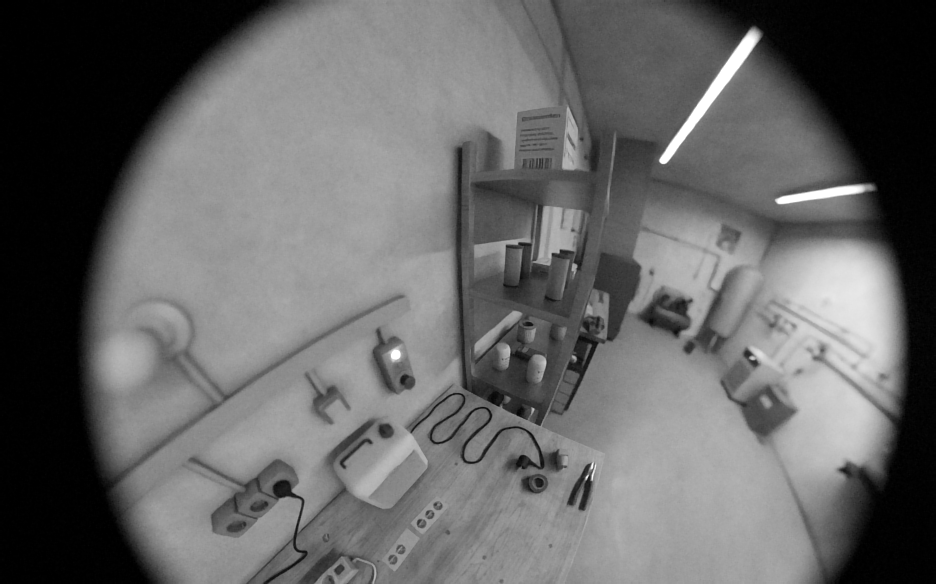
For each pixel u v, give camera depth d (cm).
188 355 10.2
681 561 59.1
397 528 38.3
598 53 41.6
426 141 30.9
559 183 36.2
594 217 34.5
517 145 41.4
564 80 59.4
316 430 34.1
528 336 106.5
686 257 262.5
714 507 79.9
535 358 81.3
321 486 36.4
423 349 62.4
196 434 10.5
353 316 37.0
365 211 29.4
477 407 76.9
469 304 68.0
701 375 220.0
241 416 17.3
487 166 51.6
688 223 228.8
